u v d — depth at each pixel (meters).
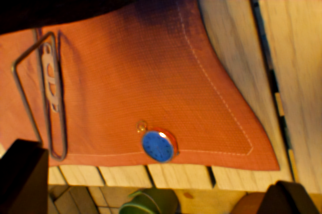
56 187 1.505
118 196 1.559
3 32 0.101
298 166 0.213
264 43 0.886
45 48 0.274
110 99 0.268
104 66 0.253
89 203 1.641
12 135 0.376
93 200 1.687
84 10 0.124
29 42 0.284
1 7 0.083
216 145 0.236
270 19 0.179
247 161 0.228
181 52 0.213
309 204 0.067
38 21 0.109
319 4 0.164
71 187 1.557
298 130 0.201
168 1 0.202
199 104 0.226
